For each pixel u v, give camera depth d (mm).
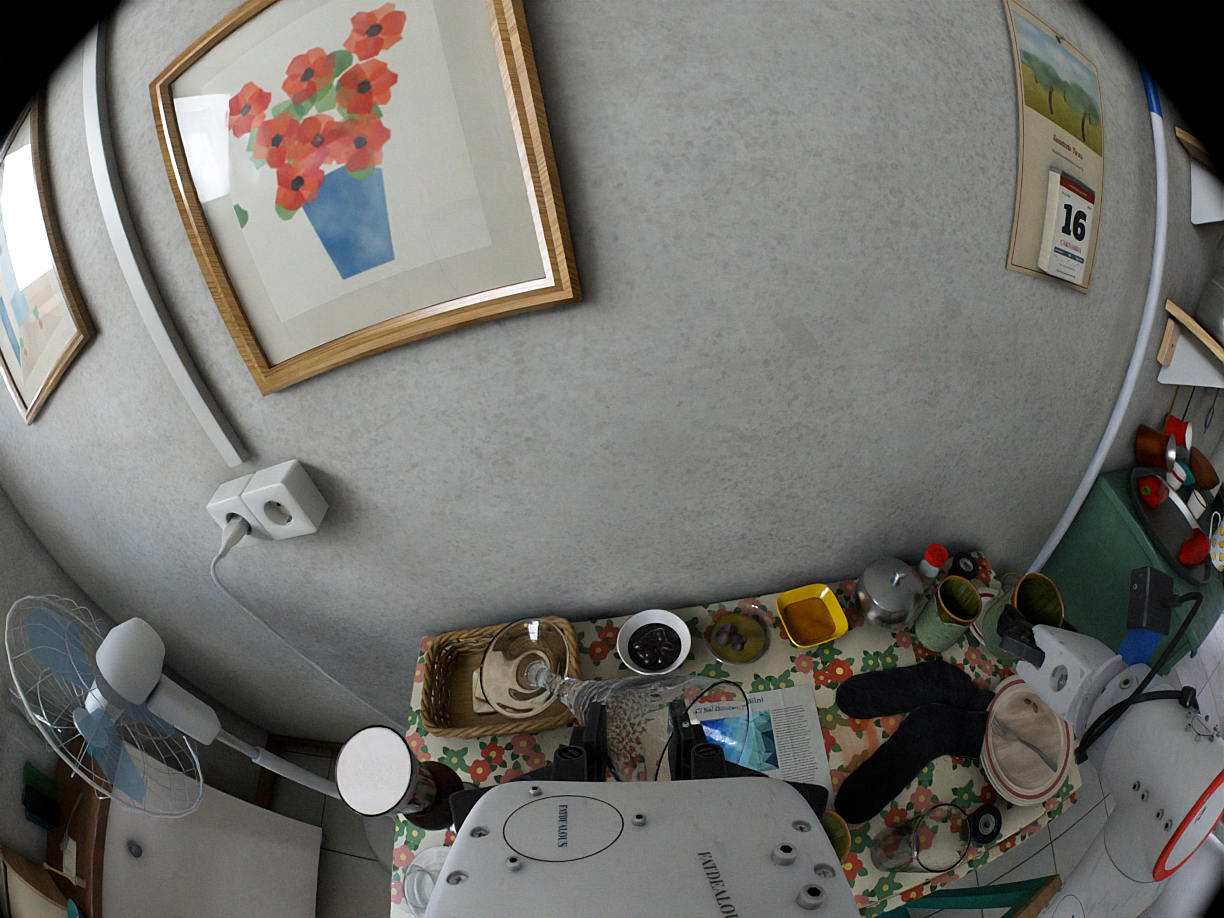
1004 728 373
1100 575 471
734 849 83
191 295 247
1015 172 180
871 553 573
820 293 309
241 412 350
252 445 381
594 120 213
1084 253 197
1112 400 344
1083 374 326
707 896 68
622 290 312
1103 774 116
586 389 376
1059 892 103
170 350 265
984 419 397
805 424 410
